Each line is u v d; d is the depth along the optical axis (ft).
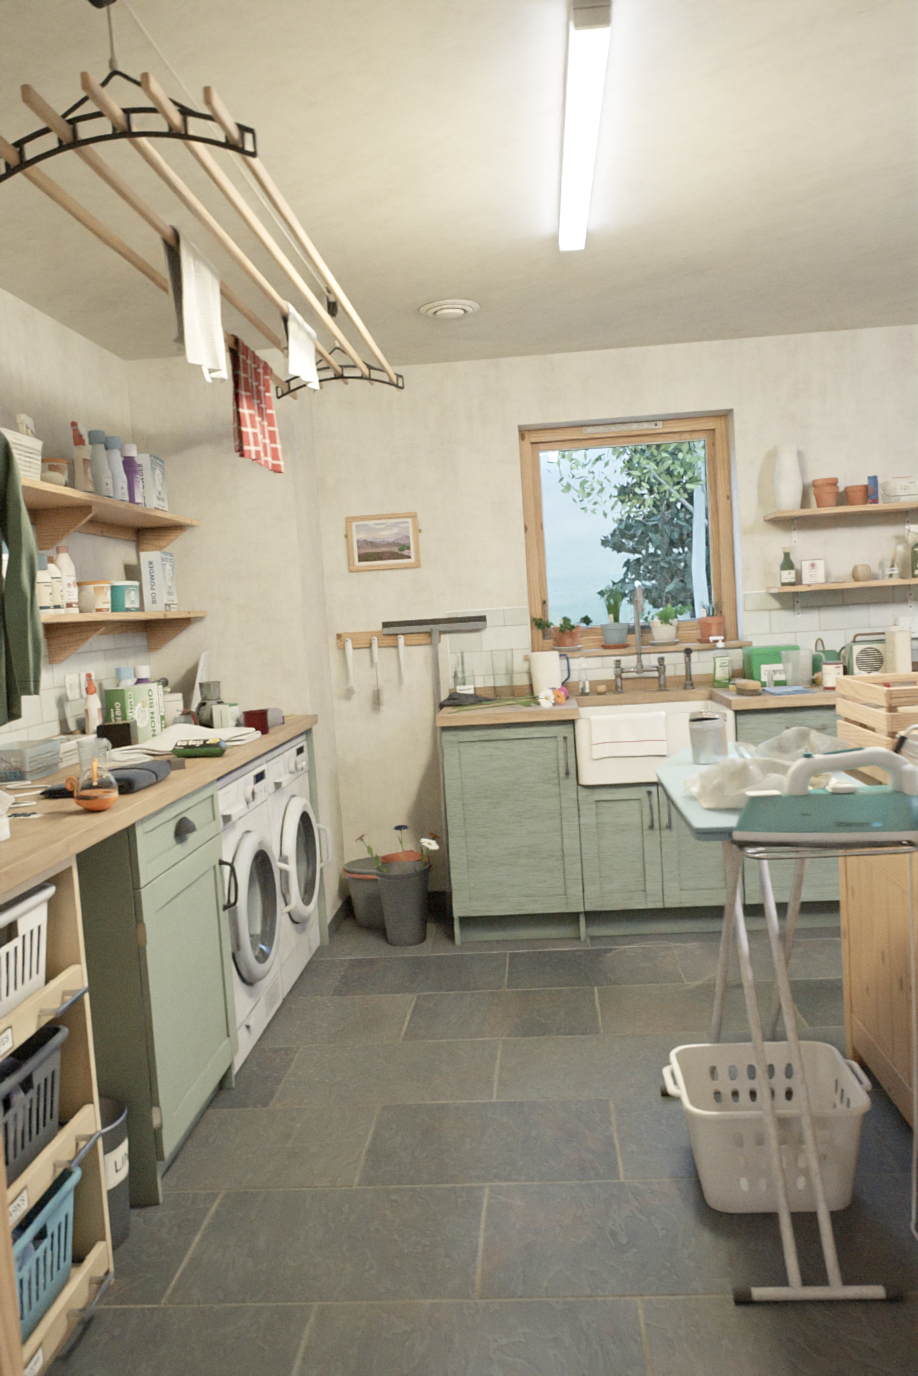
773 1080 8.236
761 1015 10.768
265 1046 10.795
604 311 12.747
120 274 10.316
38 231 9.088
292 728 12.387
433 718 15.246
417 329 13.017
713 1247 7.006
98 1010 7.861
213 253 9.897
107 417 12.954
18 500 6.928
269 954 10.994
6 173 5.520
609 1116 8.871
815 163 8.699
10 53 6.295
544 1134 8.639
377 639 15.143
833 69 7.134
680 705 14.402
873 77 7.284
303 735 13.604
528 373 14.785
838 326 14.236
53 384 11.533
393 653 15.212
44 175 5.806
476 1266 6.970
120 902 7.786
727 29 6.540
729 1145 7.263
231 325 12.323
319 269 7.465
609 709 14.470
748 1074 9.472
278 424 13.565
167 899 8.284
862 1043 9.160
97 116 5.473
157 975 7.986
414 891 13.645
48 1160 6.265
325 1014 11.556
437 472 14.974
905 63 7.117
